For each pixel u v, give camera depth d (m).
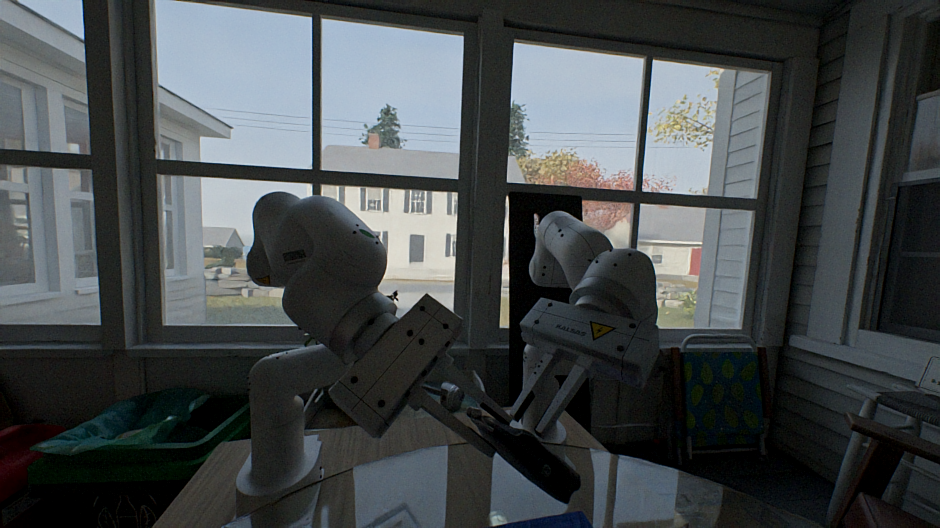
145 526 0.976
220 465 0.609
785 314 1.620
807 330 1.540
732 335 1.546
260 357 1.346
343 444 0.687
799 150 1.546
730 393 1.523
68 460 0.918
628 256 0.359
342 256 0.274
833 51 1.470
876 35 1.314
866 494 0.769
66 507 0.939
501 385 1.492
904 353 1.220
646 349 0.270
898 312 1.263
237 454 0.642
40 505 1.038
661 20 1.416
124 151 1.194
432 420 0.794
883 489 0.760
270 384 0.469
